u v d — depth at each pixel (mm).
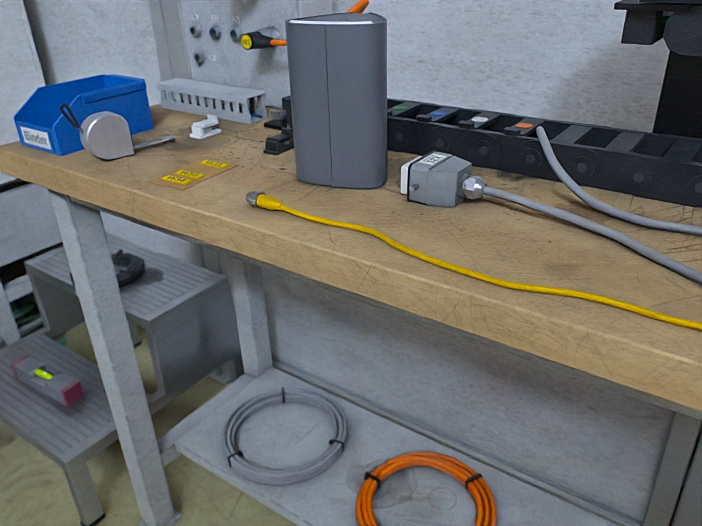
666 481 1082
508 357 1195
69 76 1674
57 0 1566
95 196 785
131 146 841
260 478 1150
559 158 704
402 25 1037
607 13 850
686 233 586
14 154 869
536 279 519
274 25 983
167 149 869
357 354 1452
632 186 668
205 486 1408
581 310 475
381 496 1123
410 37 1037
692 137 724
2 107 1570
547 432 1215
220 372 1749
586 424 1153
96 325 1047
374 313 1362
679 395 432
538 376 1172
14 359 1526
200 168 790
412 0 1008
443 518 1078
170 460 1274
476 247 574
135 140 912
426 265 546
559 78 923
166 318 1336
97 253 995
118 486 1415
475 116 810
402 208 660
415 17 1017
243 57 1050
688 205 644
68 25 1582
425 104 877
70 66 1652
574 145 692
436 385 1341
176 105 1063
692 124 718
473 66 994
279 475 1141
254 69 1046
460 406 1325
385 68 661
